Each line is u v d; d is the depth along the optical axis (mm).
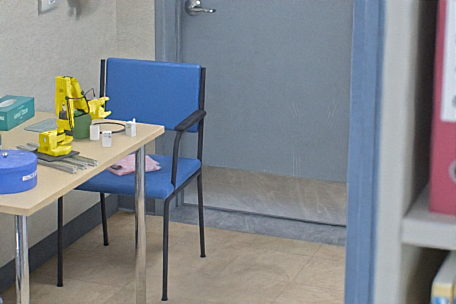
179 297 4895
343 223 5675
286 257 5327
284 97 5647
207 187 5877
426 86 1107
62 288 4963
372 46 1373
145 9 5623
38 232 5172
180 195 5924
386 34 1029
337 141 5603
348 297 1623
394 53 1030
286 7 5554
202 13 5701
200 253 5311
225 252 5372
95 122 4641
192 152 5867
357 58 1551
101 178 4880
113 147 4328
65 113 4178
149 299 4871
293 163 5700
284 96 5646
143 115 5209
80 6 5343
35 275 5088
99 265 5205
